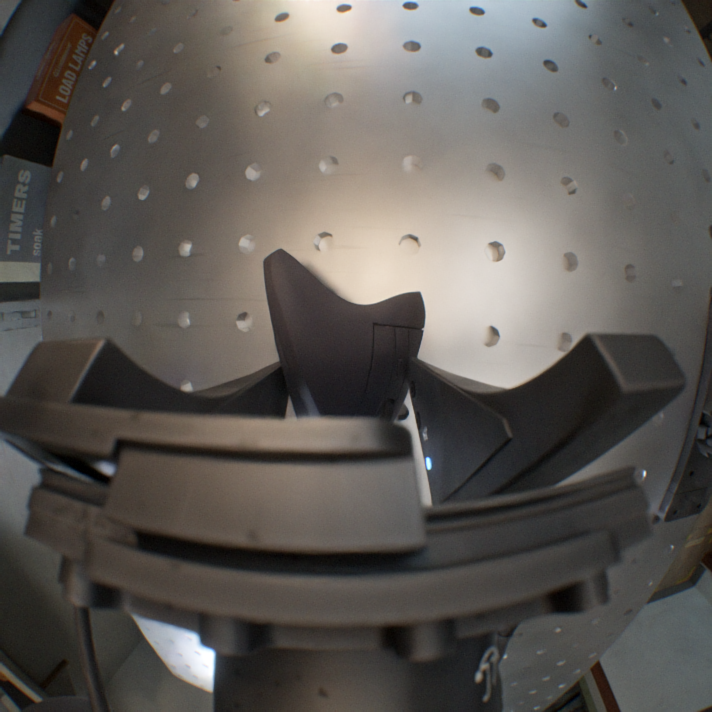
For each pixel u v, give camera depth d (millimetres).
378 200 168
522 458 53
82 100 182
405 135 159
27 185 347
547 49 131
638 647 657
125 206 190
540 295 163
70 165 193
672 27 91
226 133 172
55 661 340
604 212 148
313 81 159
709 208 128
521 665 214
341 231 173
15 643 247
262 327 188
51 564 488
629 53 115
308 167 169
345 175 168
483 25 134
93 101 180
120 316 204
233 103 168
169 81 169
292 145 168
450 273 169
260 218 178
